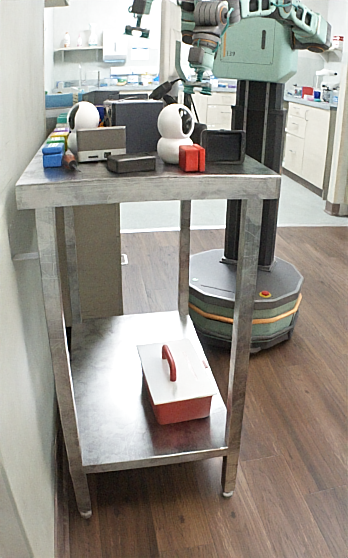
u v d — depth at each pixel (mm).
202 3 943
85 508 1167
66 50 4702
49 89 4372
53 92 4388
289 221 3606
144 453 1151
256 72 1532
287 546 1146
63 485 1265
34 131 1178
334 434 1538
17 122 906
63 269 1734
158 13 4766
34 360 1056
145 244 3003
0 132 736
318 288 2553
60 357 950
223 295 1819
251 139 1833
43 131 1391
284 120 1802
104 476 1329
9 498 678
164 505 1253
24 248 1002
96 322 1704
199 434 1225
